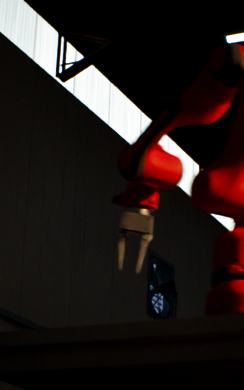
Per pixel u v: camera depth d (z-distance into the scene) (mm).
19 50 12436
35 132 12555
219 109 2679
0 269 11437
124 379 2829
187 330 2293
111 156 14447
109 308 13790
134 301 14537
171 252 15993
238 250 2426
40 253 12298
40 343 2441
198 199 2458
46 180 12658
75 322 12872
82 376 2806
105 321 13633
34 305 12012
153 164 2747
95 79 14417
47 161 12742
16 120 12171
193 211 17073
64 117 13300
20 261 11853
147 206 2857
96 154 14021
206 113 2677
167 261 15783
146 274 15029
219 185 2446
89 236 13524
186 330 2294
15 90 12234
